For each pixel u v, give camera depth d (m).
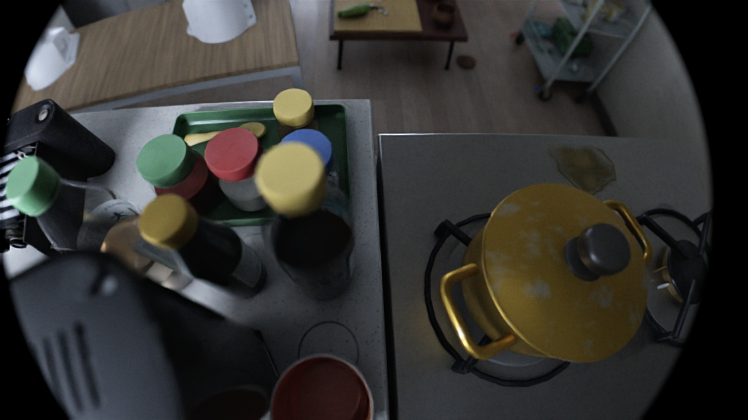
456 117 1.541
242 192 0.350
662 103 1.159
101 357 0.093
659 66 1.142
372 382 0.302
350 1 1.531
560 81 1.679
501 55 1.755
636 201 0.436
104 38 0.774
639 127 1.309
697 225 0.411
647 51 1.198
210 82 0.717
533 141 0.480
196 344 0.127
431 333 0.358
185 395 0.096
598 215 0.271
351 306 0.334
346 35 1.438
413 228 0.414
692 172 0.464
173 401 0.090
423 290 0.379
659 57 1.131
